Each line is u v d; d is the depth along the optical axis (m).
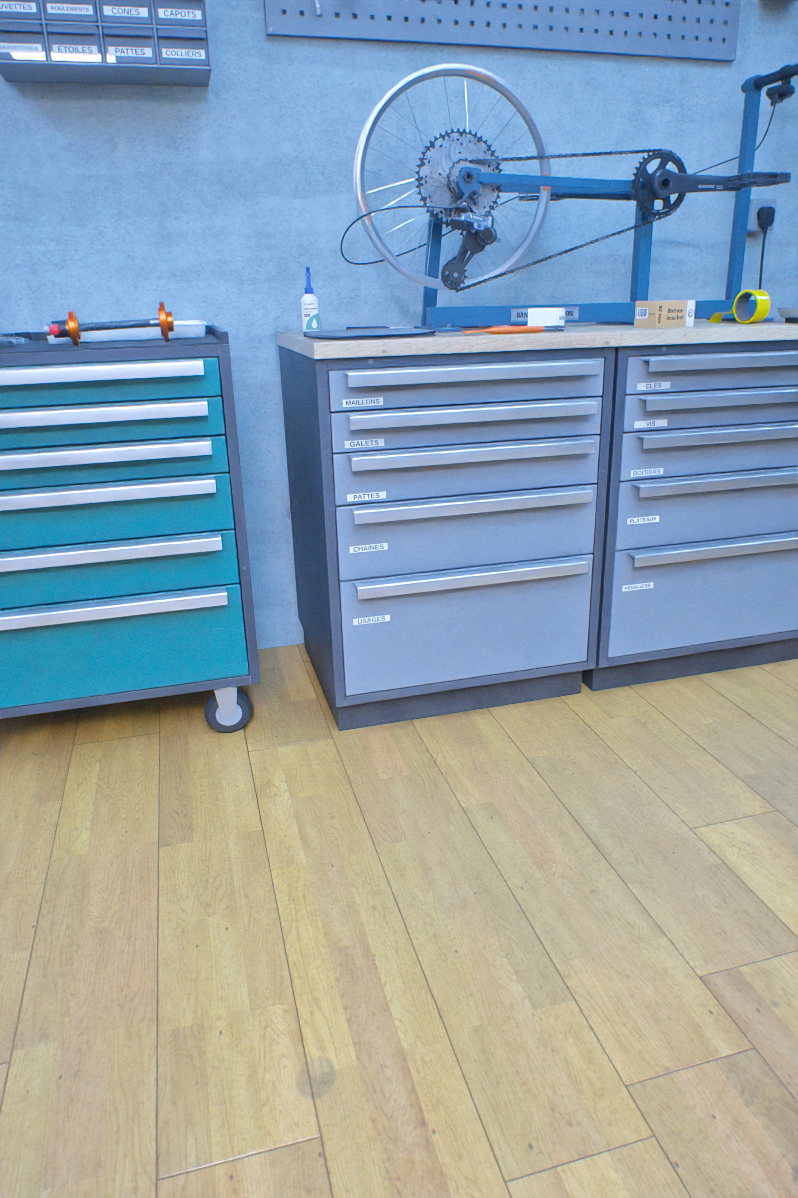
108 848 1.381
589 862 1.319
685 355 1.621
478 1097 0.935
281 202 1.817
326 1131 0.900
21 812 1.485
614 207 2.020
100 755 1.667
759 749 1.628
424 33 1.766
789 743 1.648
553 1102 0.926
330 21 1.711
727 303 1.880
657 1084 0.944
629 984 1.083
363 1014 1.049
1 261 1.710
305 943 1.168
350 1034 1.020
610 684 1.889
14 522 1.446
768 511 1.799
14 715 1.561
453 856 1.342
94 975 1.119
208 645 1.620
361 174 1.592
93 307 1.785
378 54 1.770
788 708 1.783
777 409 1.719
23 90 1.621
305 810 1.473
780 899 1.226
